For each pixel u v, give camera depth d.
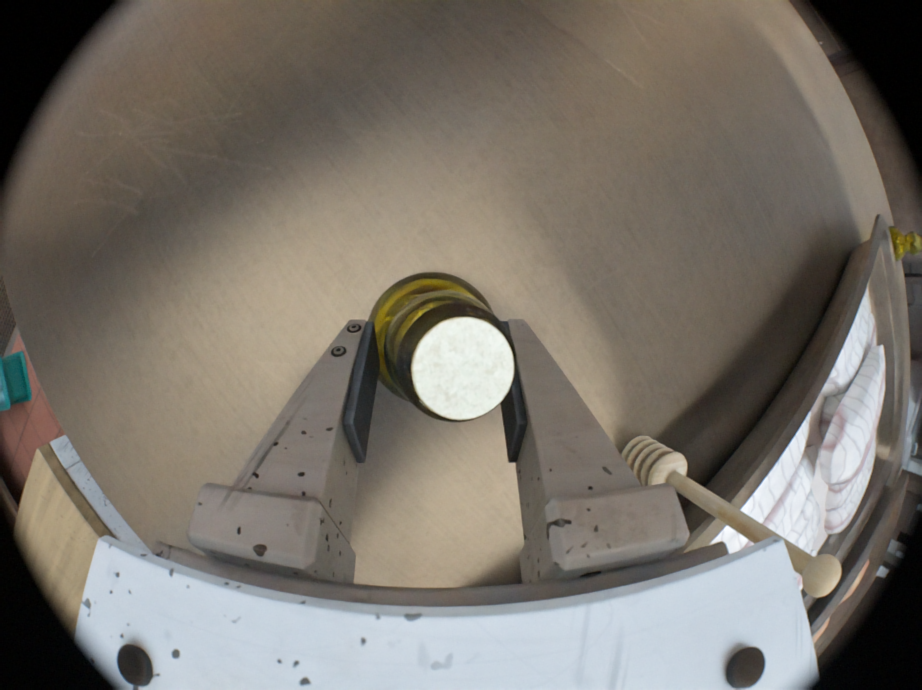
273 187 0.115
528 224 0.132
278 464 0.057
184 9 0.090
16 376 0.674
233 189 0.112
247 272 0.117
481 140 0.126
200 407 0.118
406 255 0.126
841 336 0.129
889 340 0.183
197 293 0.113
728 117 0.146
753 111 0.150
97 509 0.159
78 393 0.104
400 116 0.120
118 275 0.105
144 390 0.112
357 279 0.124
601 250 0.139
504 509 0.143
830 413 0.170
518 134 0.128
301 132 0.114
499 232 0.131
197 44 0.097
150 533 0.116
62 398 0.101
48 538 0.130
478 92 0.124
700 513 0.144
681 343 0.150
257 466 0.056
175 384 0.115
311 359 0.124
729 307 0.155
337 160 0.118
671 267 0.145
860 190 0.187
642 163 0.138
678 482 0.118
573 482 0.057
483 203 0.129
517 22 0.122
